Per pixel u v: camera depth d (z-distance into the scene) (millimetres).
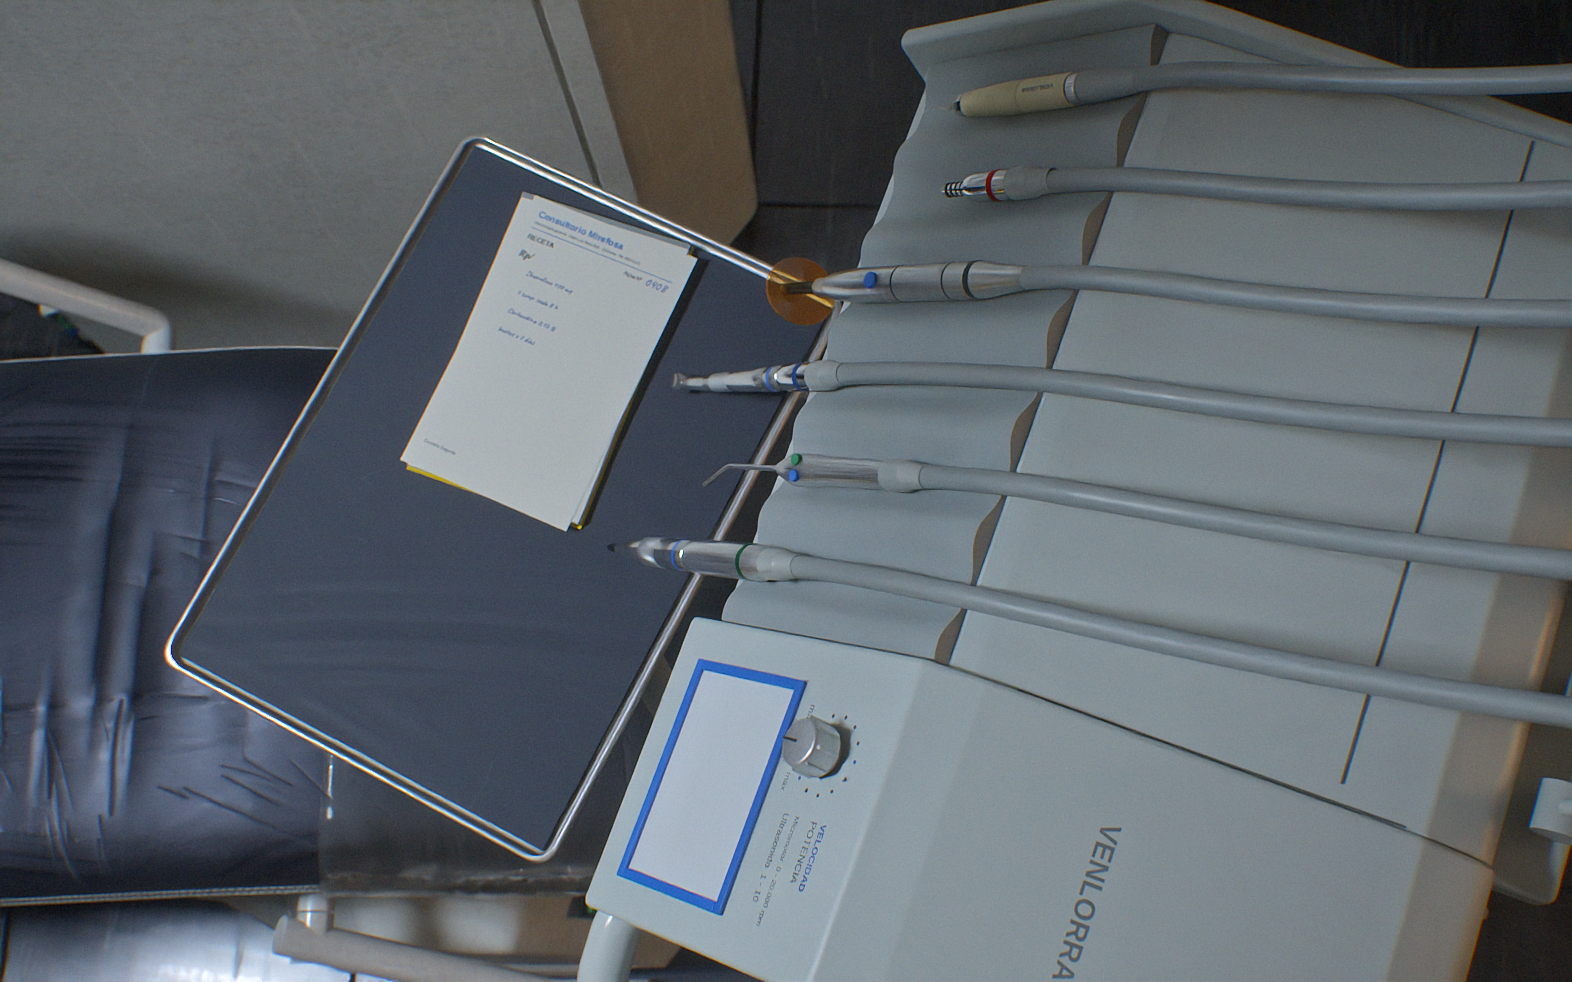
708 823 1017
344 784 1577
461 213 1306
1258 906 910
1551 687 978
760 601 1075
